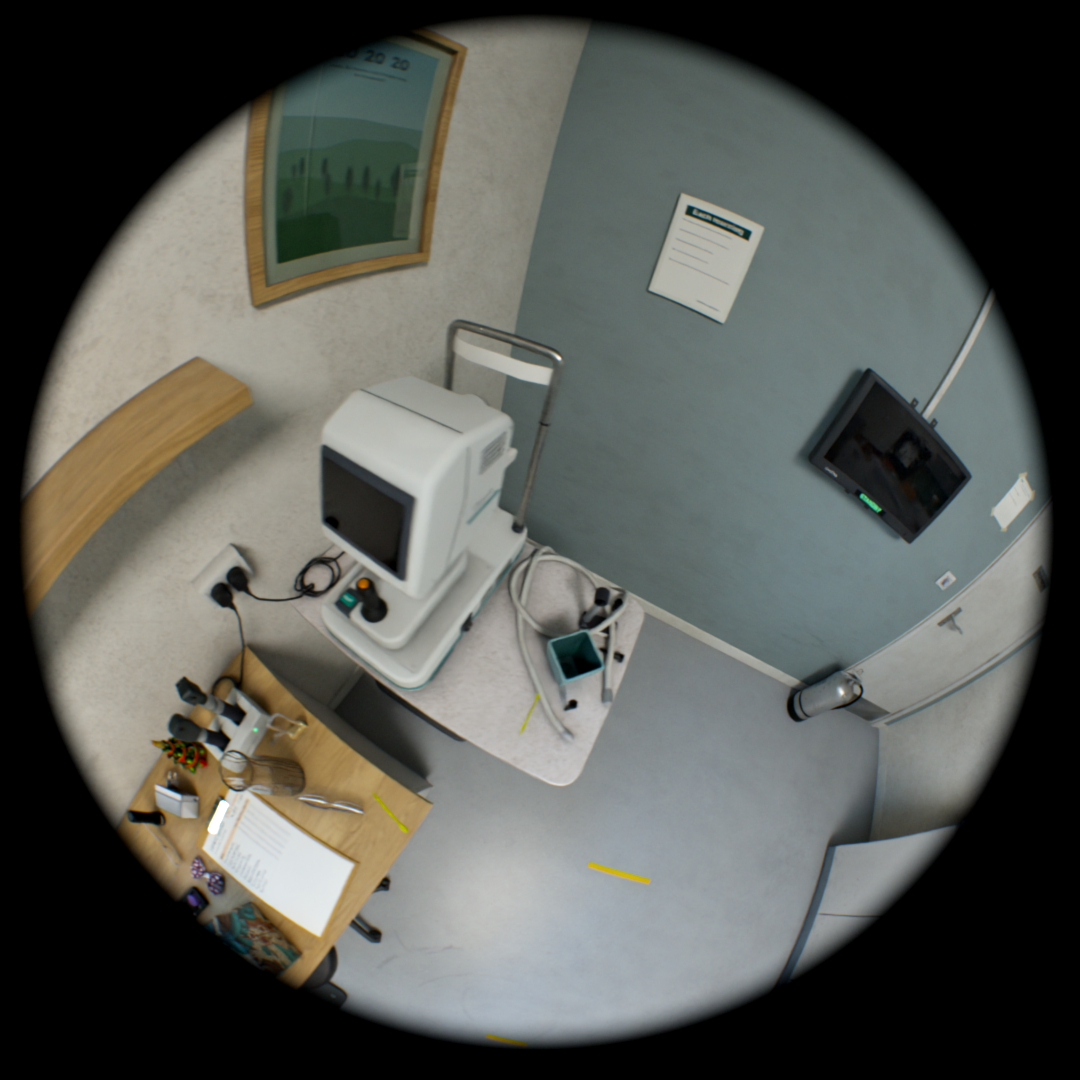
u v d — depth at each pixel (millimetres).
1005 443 366
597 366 1074
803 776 1215
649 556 1511
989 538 534
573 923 746
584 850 973
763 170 425
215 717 425
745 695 1517
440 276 652
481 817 1013
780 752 1311
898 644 1024
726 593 1425
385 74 168
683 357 920
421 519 380
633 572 1623
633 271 810
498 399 1302
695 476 1163
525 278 960
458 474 399
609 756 1253
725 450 1044
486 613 749
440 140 352
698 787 1185
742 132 366
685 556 1413
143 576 313
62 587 156
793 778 1210
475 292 800
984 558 576
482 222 635
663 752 1288
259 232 247
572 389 1174
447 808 1011
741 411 933
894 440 630
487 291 842
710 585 1443
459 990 462
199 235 180
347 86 152
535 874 885
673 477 1211
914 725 1108
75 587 181
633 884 877
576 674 693
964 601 709
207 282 237
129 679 290
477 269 744
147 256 132
